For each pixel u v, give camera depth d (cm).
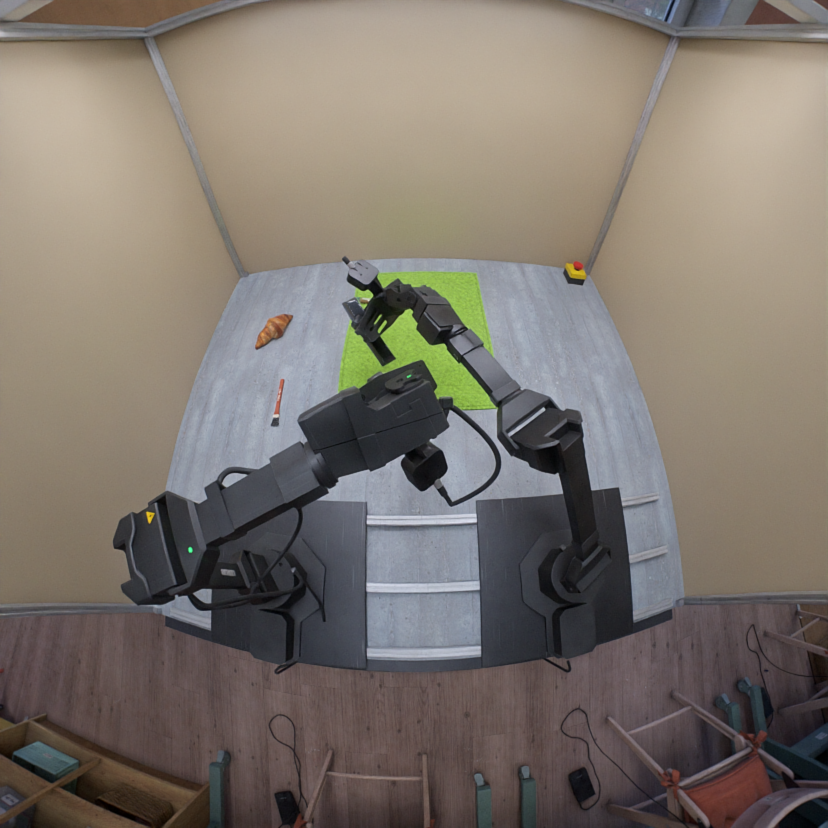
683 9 53.5
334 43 43.3
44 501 31.4
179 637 105.7
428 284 105.7
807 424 29.9
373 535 68.5
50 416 34.2
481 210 94.7
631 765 74.1
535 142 69.6
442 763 84.4
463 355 49.3
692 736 75.7
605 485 73.3
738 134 30.9
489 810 64.1
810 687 72.5
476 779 75.6
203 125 55.5
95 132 30.6
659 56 37.9
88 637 94.0
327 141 69.9
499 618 57.2
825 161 19.1
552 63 46.5
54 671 79.4
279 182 80.1
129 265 51.8
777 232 30.5
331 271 110.8
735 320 45.9
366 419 25.8
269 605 50.6
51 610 27.2
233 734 84.3
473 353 49.6
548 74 49.4
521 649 53.4
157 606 54.5
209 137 59.5
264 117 58.7
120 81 30.7
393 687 104.8
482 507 69.0
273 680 102.2
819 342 26.8
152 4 44.0
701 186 45.2
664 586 59.0
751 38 20.5
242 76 46.3
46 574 28.8
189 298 80.6
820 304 25.7
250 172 74.4
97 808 40.0
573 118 60.0
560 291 107.2
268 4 32.5
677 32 31.4
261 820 63.1
